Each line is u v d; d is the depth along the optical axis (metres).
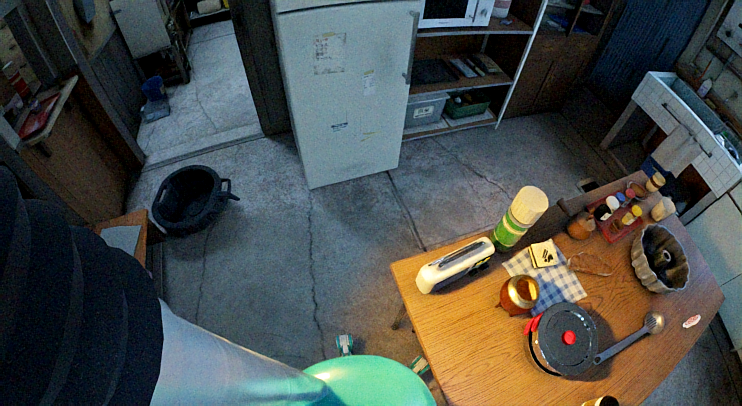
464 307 0.789
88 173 1.370
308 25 1.007
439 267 0.713
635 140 2.292
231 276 1.515
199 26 3.238
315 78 1.208
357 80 1.289
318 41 1.075
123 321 0.058
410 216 1.772
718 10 1.133
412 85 1.717
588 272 0.848
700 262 0.869
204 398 0.108
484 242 0.738
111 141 1.632
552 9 1.949
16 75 0.949
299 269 1.563
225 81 2.492
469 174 1.973
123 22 1.786
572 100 2.597
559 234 0.927
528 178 1.982
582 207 0.995
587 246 0.904
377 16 1.065
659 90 1.543
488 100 2.112
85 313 0.051
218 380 0.120
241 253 1.593
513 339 0.739
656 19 1.765
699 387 1.121
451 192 1.883
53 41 0.981
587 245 0.906
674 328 0.727
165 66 2.562
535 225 0.944
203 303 1.421
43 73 1.027
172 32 2.264
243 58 1.577
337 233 1.691
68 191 1.166
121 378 0.057
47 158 1.017
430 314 0.777
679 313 0.756
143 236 1.328
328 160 1.647
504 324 0.763
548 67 1.956
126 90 1.968
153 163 1.926
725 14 1.092
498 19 1.576
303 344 1.350
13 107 1.040
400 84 1.385
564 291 0.815
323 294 1.495
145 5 1.776
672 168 1.571
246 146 2.037
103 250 0.066
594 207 0.992
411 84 1.707
